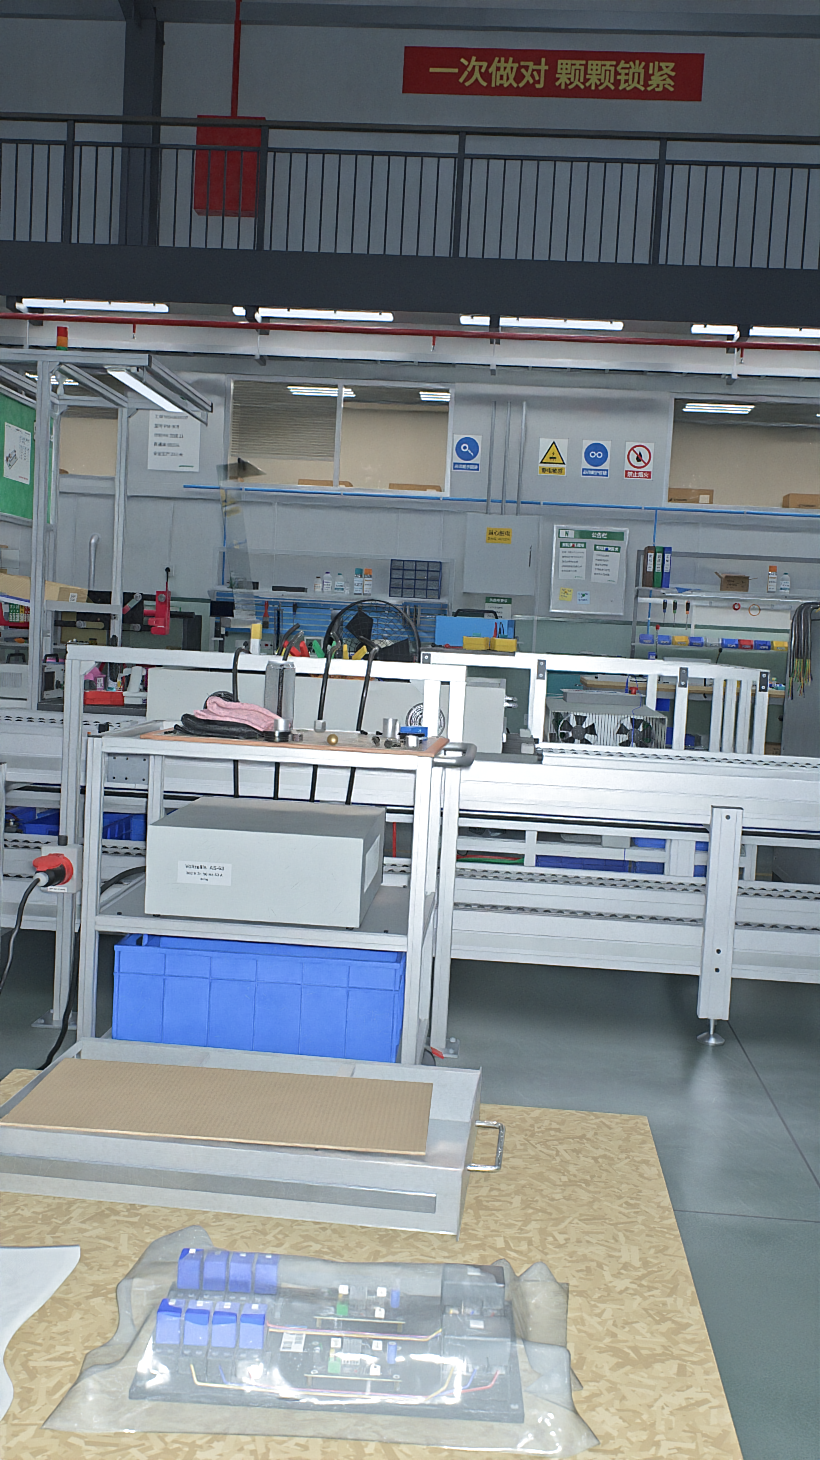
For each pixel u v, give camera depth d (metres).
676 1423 1.449
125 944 3.023
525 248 12.527
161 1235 1.820
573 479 11.314
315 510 11.477
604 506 11.271
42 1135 1.919
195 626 11.329
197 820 2.990
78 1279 1.690
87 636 11.568
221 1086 2.133
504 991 4.335
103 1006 3.938
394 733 3.141
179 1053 2.337
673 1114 3.294
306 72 12.551
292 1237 1.835
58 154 12.757
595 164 12.433
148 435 11.526
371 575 11.280
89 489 11.579
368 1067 2.304
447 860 3.662
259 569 11.544
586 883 4.610
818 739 5.514
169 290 10.785
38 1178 1.924
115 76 12.671
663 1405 1.481
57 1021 3.744
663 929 3.918
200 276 10.761
